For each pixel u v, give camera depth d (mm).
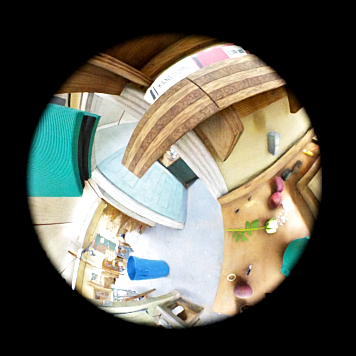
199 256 632
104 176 673
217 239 691
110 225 2913
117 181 791
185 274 410
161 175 1566
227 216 289
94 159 457
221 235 694
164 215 1154
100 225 2335
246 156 177
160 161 1901
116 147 1040
